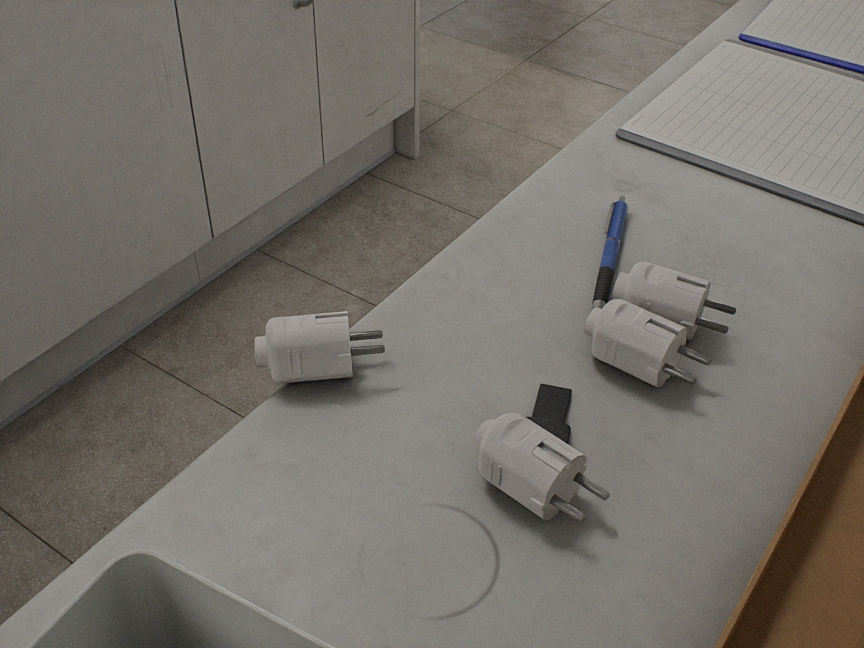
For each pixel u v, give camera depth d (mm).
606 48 2959
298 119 1986
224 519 470
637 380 549
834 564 451
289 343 519
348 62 2051
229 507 475
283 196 2153
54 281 1611
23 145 1454
